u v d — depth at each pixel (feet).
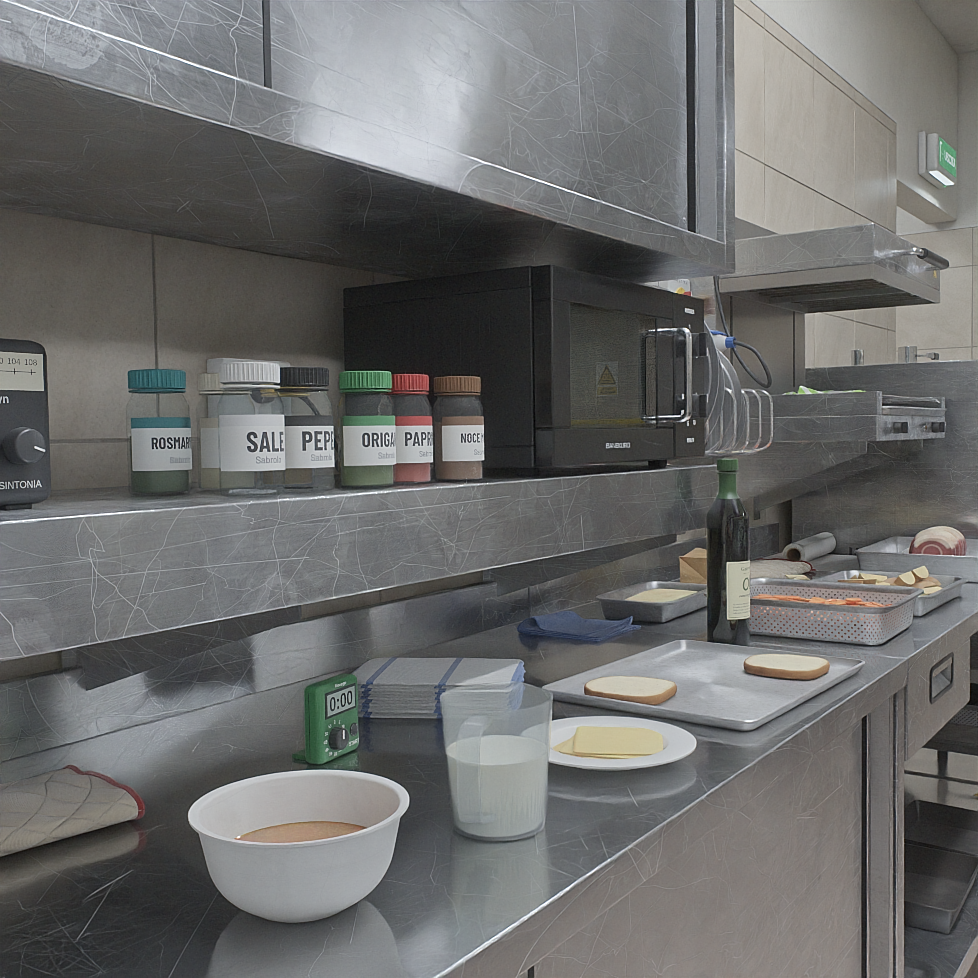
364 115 3.507
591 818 3.161
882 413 7.481
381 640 5.459
